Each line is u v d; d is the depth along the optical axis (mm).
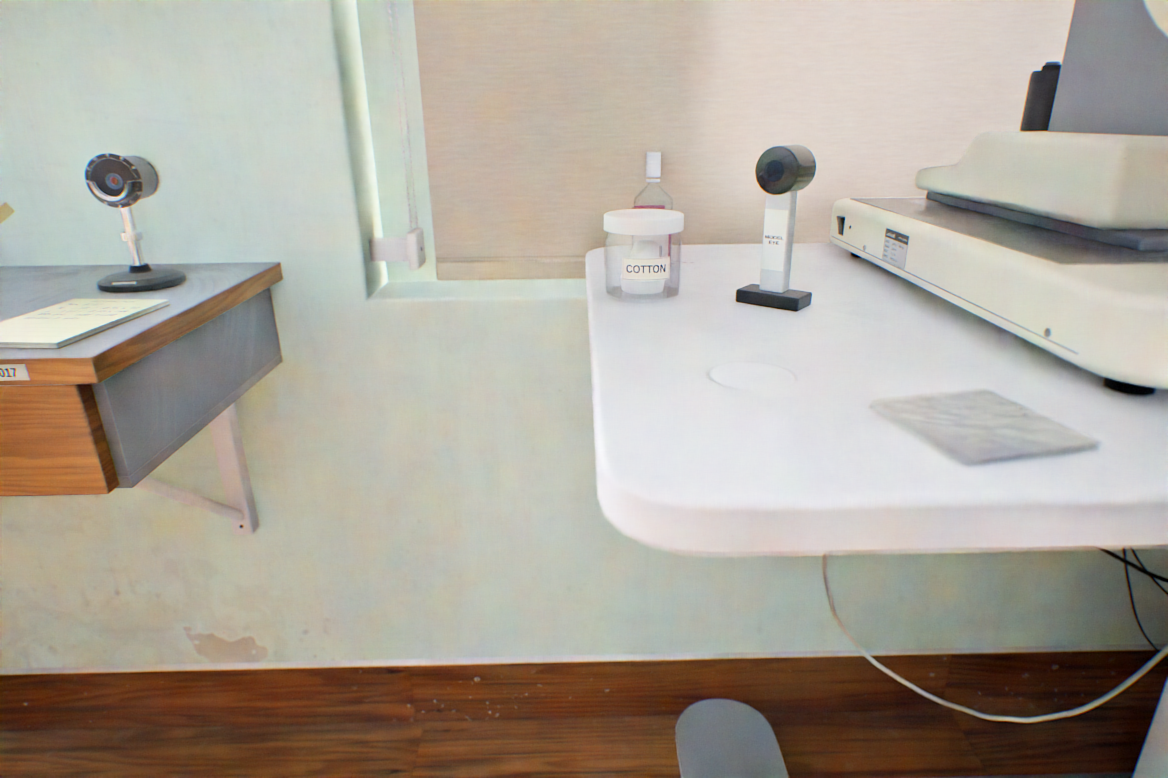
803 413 392
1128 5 542
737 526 307
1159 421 378
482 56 929
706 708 1112
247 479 1058
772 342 513
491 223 1007
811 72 944
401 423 1041
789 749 1168
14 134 888
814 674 1208
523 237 1015
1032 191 574
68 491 641
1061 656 1205
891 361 472
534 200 996
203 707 1207
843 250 850
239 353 874
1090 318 405
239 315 875
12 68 861
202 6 841
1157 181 488
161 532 1099
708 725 1082
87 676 1178
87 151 897
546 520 1106
